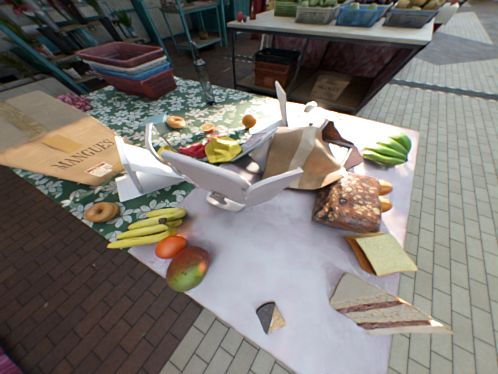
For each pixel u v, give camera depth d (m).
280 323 0.281
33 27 2.435
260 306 0.300
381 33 1.157
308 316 0.290
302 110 0.699
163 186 0.464
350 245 0.361
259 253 0.355
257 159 0.407
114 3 3.166
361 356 0.259
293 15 1.569
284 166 0.449
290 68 1.739
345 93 1.894
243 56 3.255
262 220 0.401
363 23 1.256
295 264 0.340
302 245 0.363
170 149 0.258
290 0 1.485
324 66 2.288
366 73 2.133
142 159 0.376
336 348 0.265
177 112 0.706
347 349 0.264
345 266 0.336
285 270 0.334
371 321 0.263
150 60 0.653
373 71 2.089
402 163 0.459
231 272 0.334
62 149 0.343
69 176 0.392
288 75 1.822
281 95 0.455
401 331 0.241
